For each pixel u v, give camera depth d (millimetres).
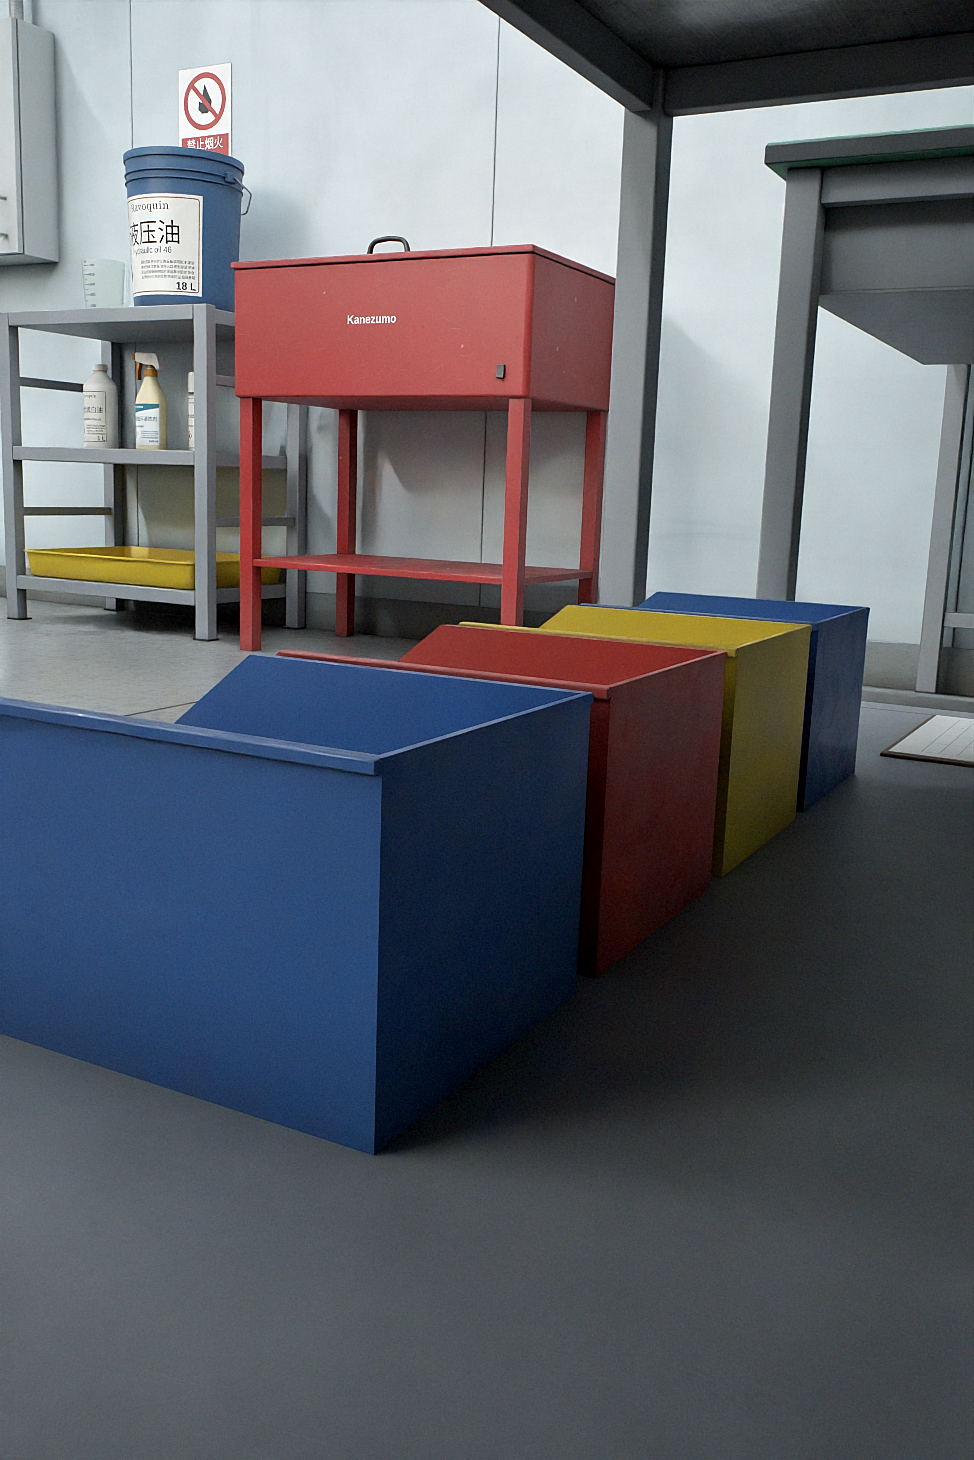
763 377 2811
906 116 2599
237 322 2858
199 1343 304
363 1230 352
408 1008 400
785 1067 462
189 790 405
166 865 415
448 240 3124
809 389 1517
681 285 2868
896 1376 301
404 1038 400
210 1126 405
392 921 385
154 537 3707
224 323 3117
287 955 396
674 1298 327
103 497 3777
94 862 430
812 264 1470
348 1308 319
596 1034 484
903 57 1172
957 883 693
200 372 3030
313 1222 355
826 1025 500
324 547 3430
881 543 2744
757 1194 377
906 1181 388
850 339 2713
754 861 720
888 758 1020
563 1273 336
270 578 3431
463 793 415
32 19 3641
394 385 2691
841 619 867
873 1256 349
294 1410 283
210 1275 330
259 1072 409
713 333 2850
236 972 407
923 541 2703
